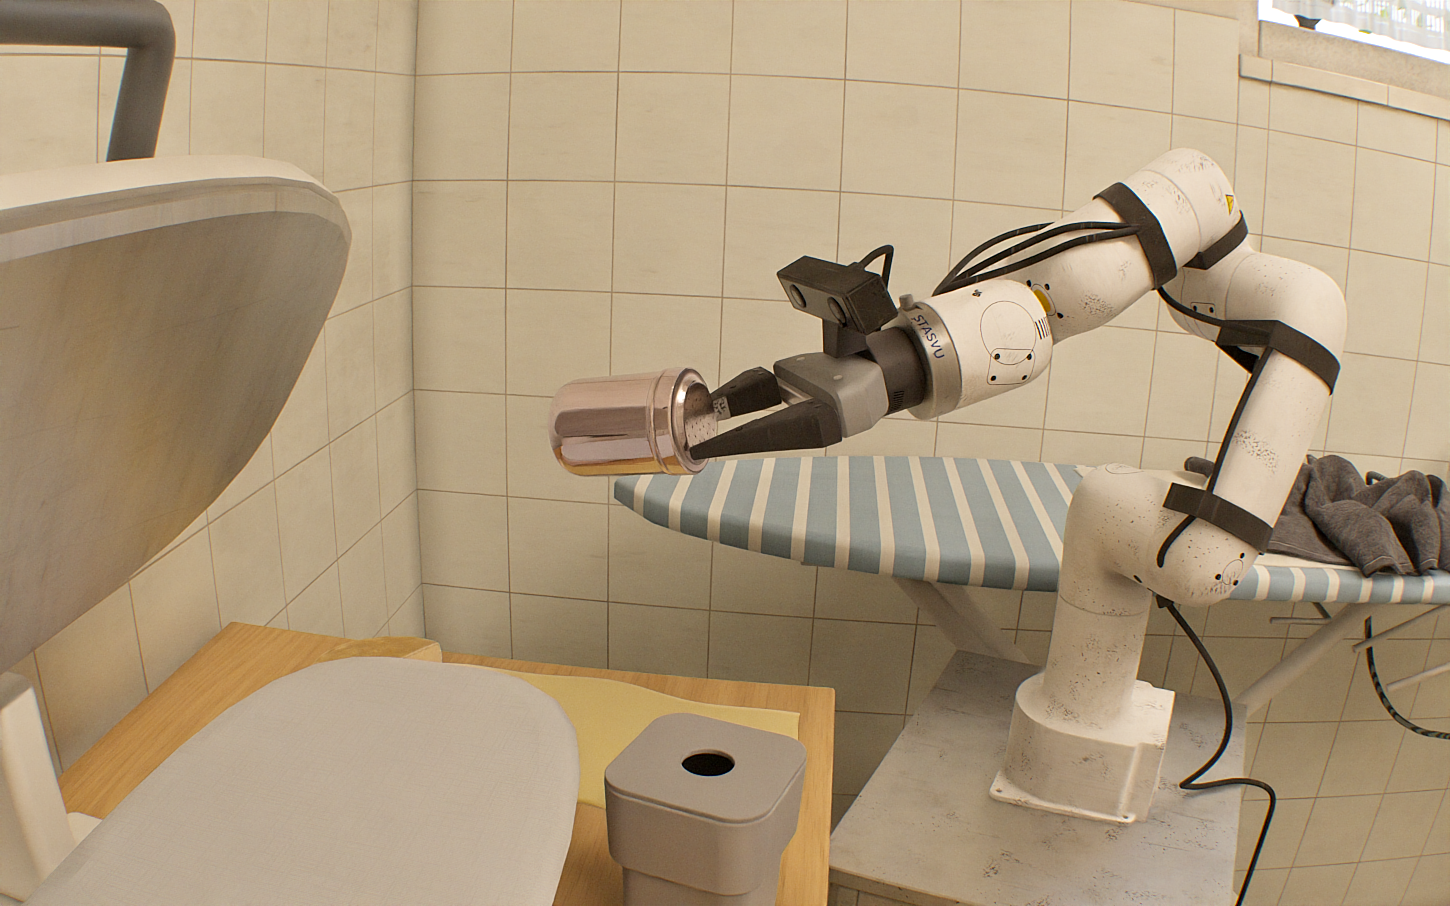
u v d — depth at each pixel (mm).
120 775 755
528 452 1591
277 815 526
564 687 965
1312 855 1639
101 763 766
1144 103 1360
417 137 1484
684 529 1211
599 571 1629
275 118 1079
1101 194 772
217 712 870
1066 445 1500
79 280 346
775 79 1412
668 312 1514
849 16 1378
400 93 1418
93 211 340
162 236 390
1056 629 879
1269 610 1529
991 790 894
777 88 1415
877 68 1393
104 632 837
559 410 705
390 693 665
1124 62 1348
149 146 438
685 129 1444
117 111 426
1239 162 1363
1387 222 1351
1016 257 798
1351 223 1361
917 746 976
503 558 1641
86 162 761
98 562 498
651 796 599
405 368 1549
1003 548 1111
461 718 643
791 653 1630
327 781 563
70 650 785
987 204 1425
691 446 682
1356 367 1415
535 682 971
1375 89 1295
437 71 1455
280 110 1088
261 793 544
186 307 449
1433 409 1413
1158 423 1476
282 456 1181
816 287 697
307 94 1146
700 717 687
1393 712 1439
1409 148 1316
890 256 746
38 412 364
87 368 387
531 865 511
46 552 431
